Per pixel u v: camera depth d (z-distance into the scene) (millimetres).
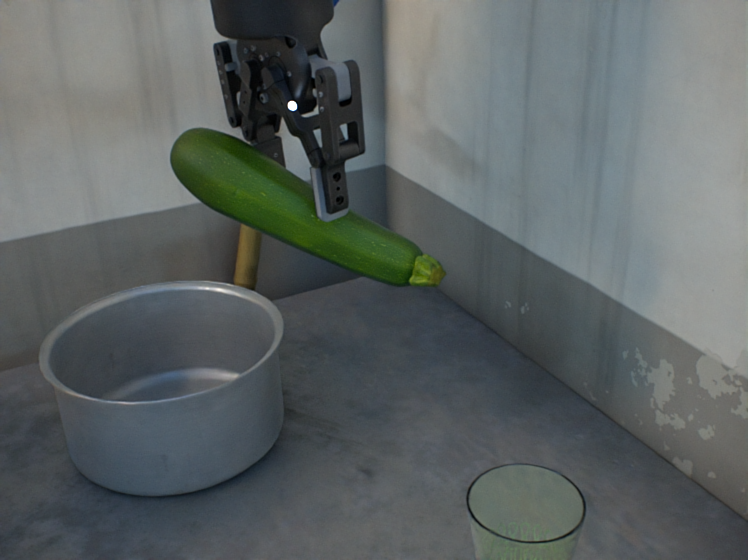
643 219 700
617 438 770
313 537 673
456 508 697
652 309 716
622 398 777
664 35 637
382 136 1057
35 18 831
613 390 785
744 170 602
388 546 662
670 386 719
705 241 648
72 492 728
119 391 847
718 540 659
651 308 717
